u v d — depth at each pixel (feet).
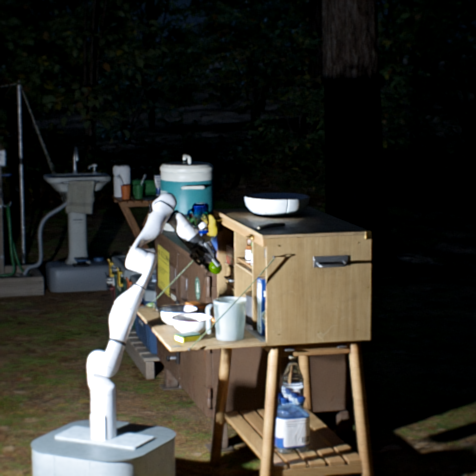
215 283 19.312
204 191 22.157
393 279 33.788
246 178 55.076
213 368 19.486
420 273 34.636
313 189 51.377
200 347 16.048
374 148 34.733
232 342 16.254
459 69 49.308
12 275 33.222
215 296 19.339
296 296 16.245
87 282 32.300
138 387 23.352
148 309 18.277
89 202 31.846
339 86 34.391
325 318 16.374
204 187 21.996
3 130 50.728
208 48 77.706
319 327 16.372
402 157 53.967
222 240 18.609
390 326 28.211
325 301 16.343
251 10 75.208
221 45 77.156
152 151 61.286
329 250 16.262
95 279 32.336
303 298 16.270
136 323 25.460
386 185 48.863
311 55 70.810
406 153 53.953
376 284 33.096
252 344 16.197
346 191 34.767
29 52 49.940
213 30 74.373
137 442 16.649
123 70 53.896
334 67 34.411
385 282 33.364
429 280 33.628
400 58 87.107
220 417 18.895
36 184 51.977
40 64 46.484
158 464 16.645
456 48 46.949
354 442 20.092
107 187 51.496
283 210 17.557
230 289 18.479
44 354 25.804
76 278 32.222
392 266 35.385
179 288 21.195
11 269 33.440
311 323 16.340
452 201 48.232
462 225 43.129
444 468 18.828
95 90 52.819
